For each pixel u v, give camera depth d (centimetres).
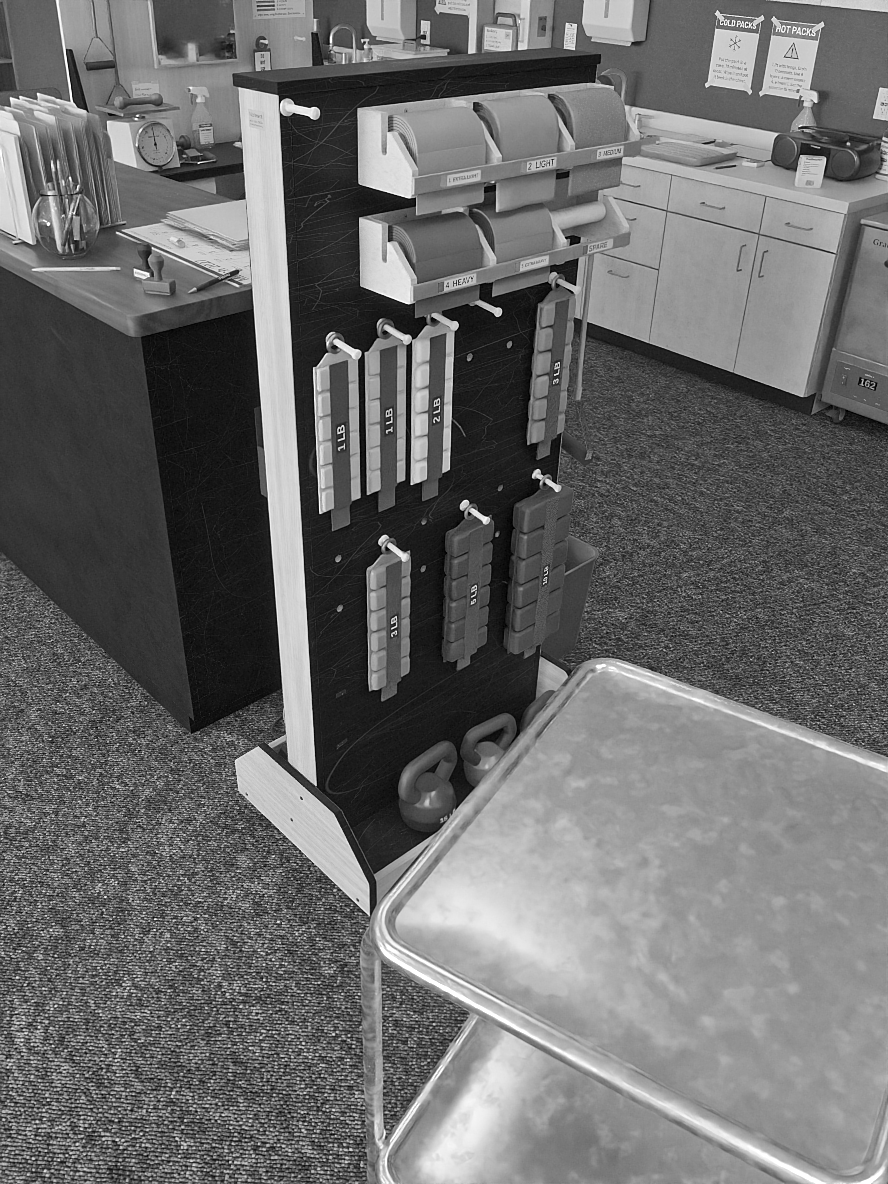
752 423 407.8
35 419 242.4
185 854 216.3
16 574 303.7
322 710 184.4
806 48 413.5
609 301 458.6
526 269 154.5
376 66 140.1
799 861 102.1
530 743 115.1
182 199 251.8
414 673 198.8
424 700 205.0
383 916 94.5
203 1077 174.9
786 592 306.3
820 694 266.4
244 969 193.3
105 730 247.9
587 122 152.8
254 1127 167.9
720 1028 86.4
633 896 98.0
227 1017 184.7
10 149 205.1
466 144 138.4
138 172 276.5
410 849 202.6
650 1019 87.0
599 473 367.7
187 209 233.0
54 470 245.3
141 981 190.3
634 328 453.9
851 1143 78.2
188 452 203.7
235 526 220.2
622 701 122.3
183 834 221.0
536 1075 129.4
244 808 227.9
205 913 203.8
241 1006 186.7
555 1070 130.0
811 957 92.6
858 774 112.8
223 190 462.2
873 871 101.2
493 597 206.3
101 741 244.6
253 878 211.5
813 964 92.0
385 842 204.0
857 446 392.9
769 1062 83.9
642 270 439.3
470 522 187.1
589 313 469.6
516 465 192.9
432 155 135.0
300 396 150.1
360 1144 166.0
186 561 215.1
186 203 248.5
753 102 439.0
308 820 196.9
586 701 122.1
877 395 384.9
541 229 155.8
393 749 204.9
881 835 105.2
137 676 261.5
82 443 225.5
